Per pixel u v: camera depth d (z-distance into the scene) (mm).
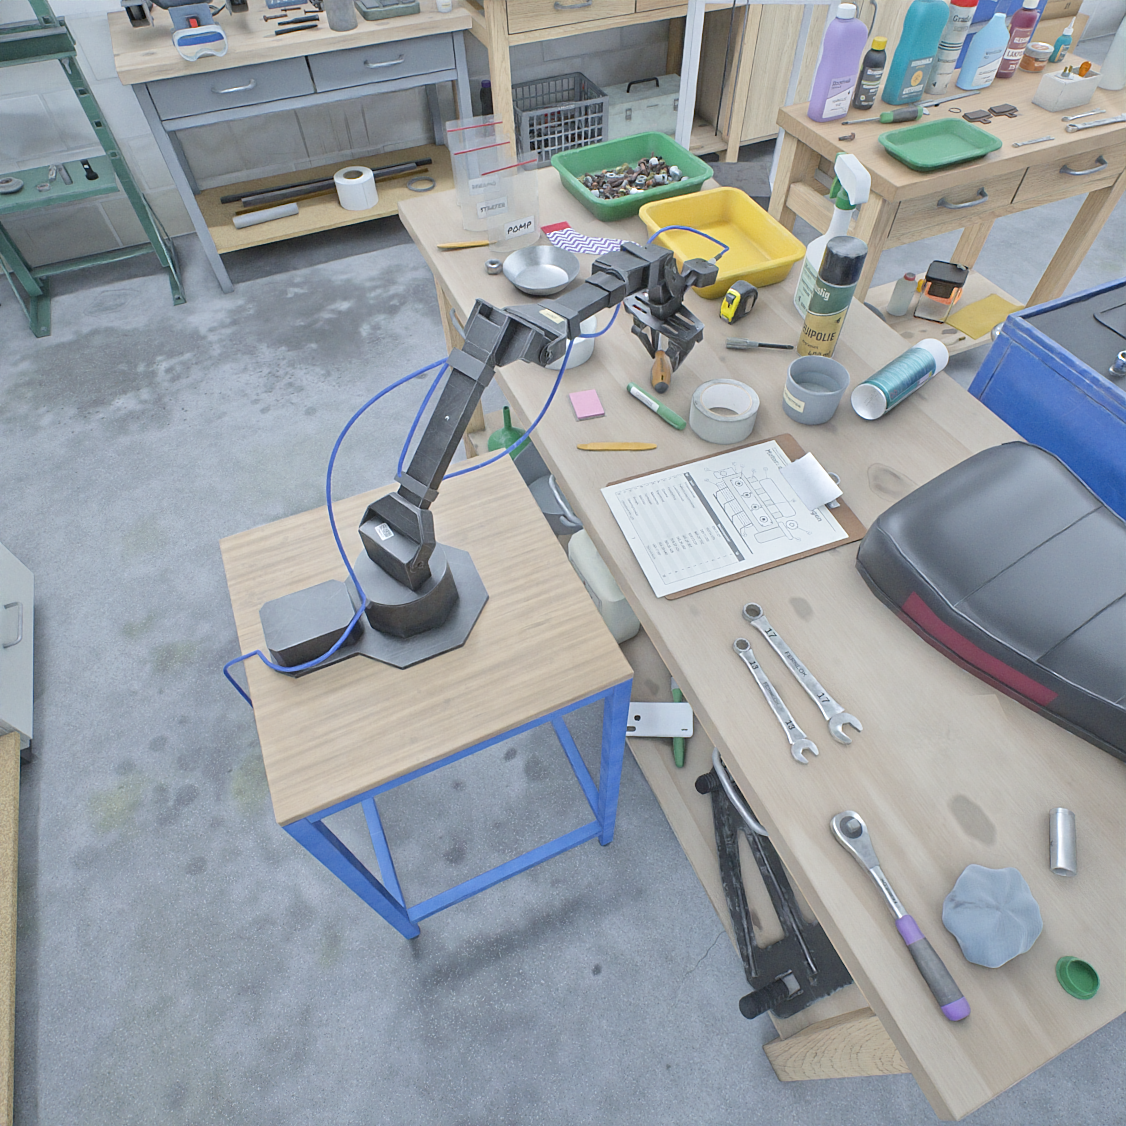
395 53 2510
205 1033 1377
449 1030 1375
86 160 2533
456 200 1612
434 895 1520
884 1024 695
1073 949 704
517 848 1575
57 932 1486
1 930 1344
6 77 2551
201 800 1647
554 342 871
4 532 2138
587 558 1556
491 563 1049
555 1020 1382
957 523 897
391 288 2886
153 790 1663
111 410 2462
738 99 3082
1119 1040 1352
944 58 1860
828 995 1237
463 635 965
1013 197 1895
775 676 887
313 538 1081
